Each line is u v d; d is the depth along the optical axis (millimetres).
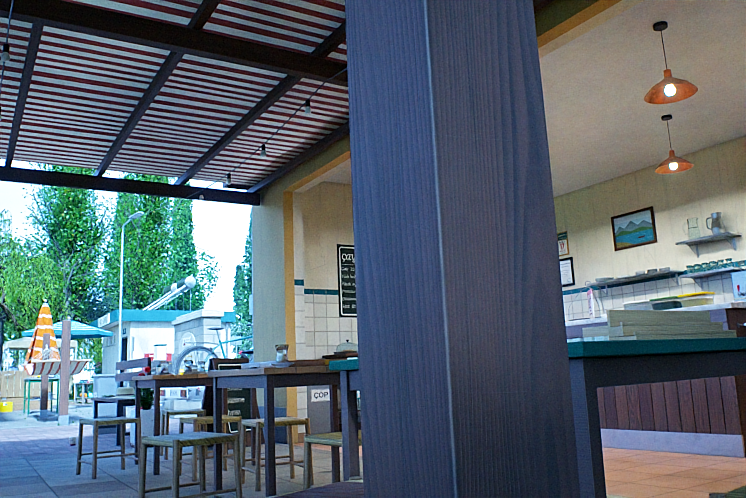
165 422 5143
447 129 401
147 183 6228
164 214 28489
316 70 3917
